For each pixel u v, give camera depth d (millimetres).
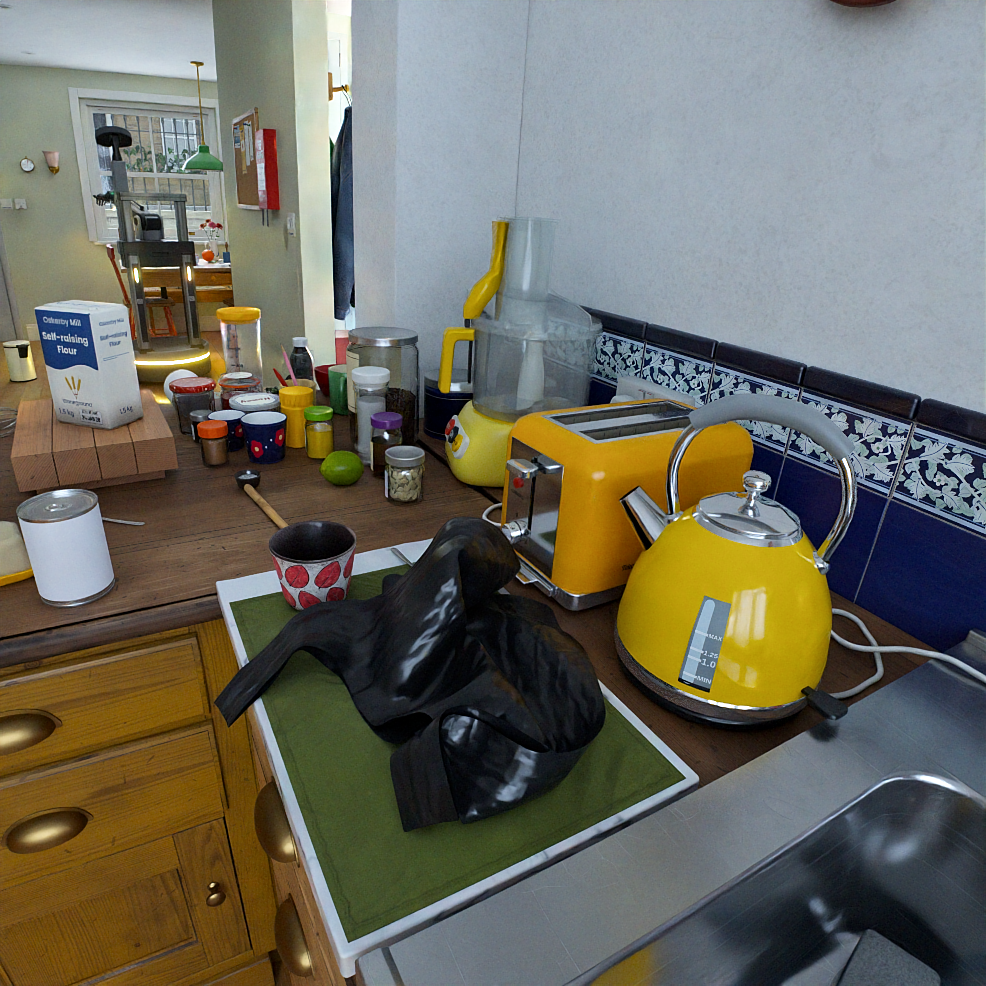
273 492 1006
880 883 539
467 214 1277
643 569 615
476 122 1212
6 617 672
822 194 753
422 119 1161
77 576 687
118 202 4112
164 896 915
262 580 720
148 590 738
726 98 844
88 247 5705
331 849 422
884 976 494
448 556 567
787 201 795
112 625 685
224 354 5576
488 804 439
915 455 702
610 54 1015
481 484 1056
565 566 721
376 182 1263
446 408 1244
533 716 497
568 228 1186
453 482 1084
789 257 807
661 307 1017
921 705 571
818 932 542
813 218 769
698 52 868
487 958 355
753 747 563
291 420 1164
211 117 5842
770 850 428
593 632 710
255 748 757
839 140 722
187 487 1004
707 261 922
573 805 467
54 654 665
